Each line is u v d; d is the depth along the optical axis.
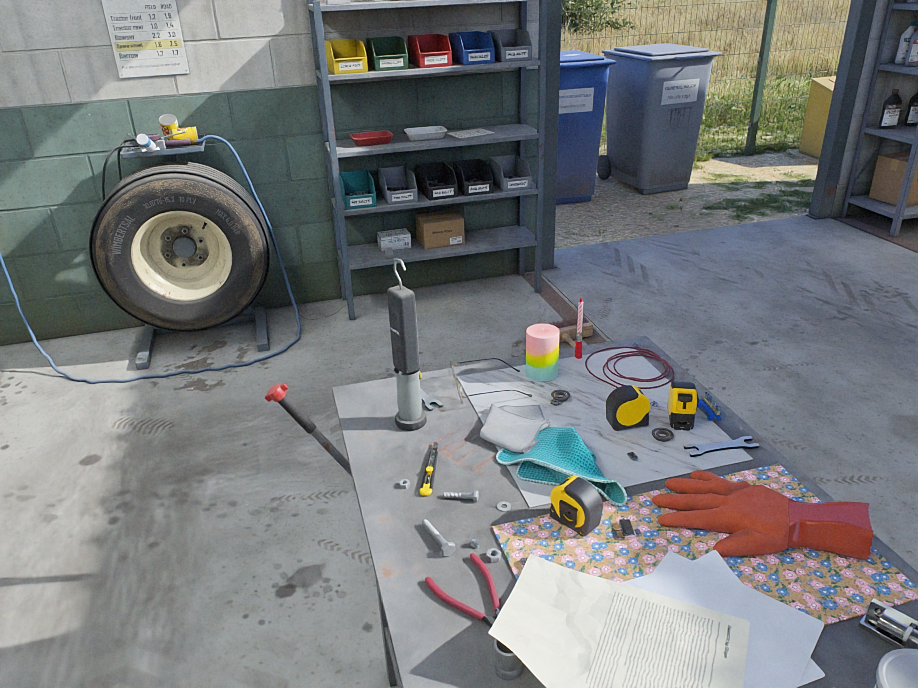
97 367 3.358
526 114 3.788
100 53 3.155
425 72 3.265
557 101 3.798
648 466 1.209
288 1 3.259
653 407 1.368
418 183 3.723
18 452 2.769
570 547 1.045
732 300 3.754
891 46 4.410
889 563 0.995
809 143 6.368
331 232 3.788
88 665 1.892
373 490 1.183
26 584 2.156
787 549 1.026
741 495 1.076
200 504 2.455
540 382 1.465
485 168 3.699
